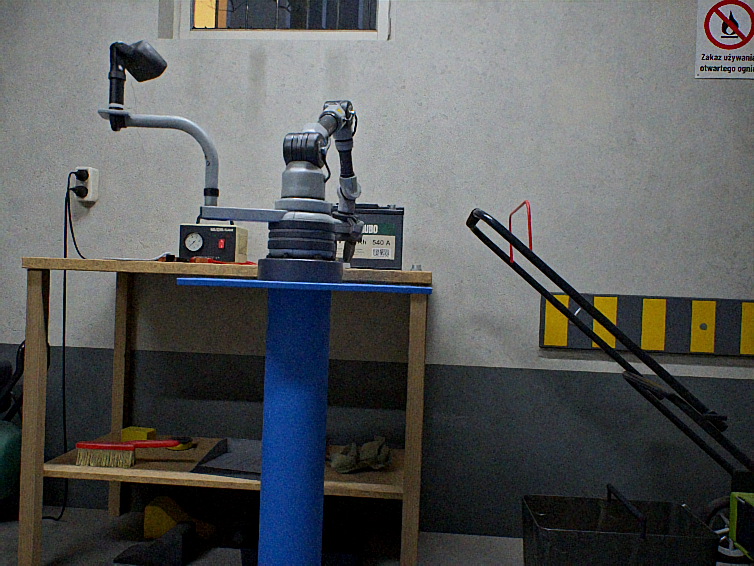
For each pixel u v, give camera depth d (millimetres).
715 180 2135
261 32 2366
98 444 1851
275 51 2251
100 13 2301
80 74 2308
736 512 1945
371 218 1911
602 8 2161
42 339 1763
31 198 2325
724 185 2133
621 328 2143
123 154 2297
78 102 2309
